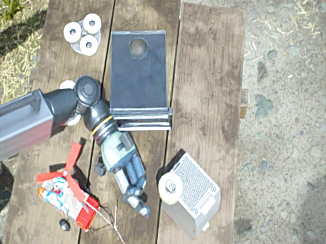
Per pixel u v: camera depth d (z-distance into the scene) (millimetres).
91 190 1674
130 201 1440
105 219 1552
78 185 1597
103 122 1458
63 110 1429
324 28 2831
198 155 1712
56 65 1807
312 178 2575
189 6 1883
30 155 1708
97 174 1522
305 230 2497
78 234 1631
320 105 2694
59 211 1622
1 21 2781
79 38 1820
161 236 1631
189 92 1780
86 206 1582
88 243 1623
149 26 1857
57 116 1422
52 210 1653
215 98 1774
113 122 1471
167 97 1774
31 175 1687
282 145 2626
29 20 2832
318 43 2803
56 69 1803
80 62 1812
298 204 2535
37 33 2808
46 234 1630
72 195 1550
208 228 1640
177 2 1888
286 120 2667
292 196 2547
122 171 1447
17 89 2708
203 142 1726
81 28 1838
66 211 1592
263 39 2808
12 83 2718
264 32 2821
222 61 1817
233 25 1861
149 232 1634
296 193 2551
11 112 1378
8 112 1339
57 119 1425
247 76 2740
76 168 1696
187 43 1837
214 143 1725
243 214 2518
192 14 1873
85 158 1706
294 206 2532
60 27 1853
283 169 2588
